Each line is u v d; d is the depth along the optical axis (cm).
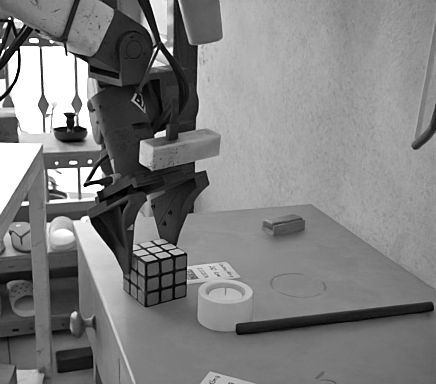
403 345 70.2
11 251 208.2
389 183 91.8
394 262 91.2
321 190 110.9
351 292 81.8
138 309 75.7
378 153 93.9
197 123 173.7
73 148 204.9
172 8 107.7
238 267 87.8
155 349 67.7
